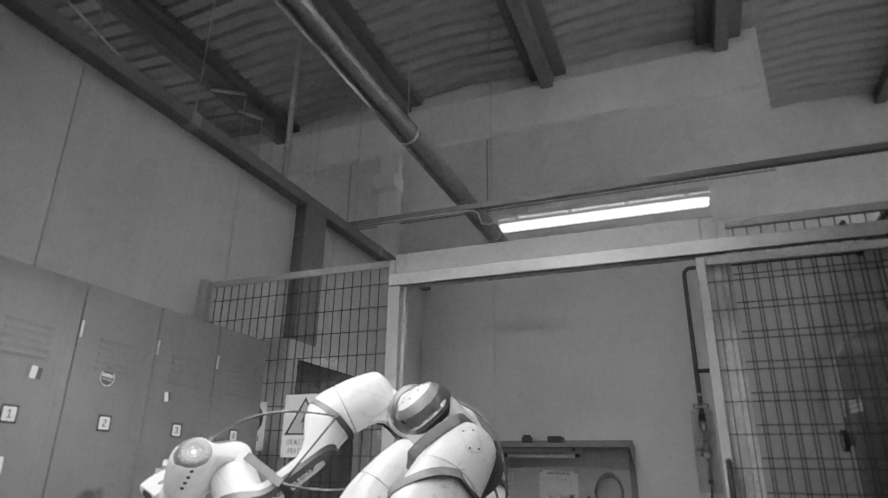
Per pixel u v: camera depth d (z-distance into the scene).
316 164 10.611
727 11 7.762
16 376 1.669
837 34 8.761
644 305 4.885
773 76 9.674
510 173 9.260
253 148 11.320
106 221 2.584
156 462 2.065
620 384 4.768
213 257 3.156
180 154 3.024
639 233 2.287
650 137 8.604
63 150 2.440
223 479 1.221
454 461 0.901
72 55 2.524
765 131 8.030
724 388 2.013
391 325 2.519
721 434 1.949
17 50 2.308
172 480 1.184
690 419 4.498
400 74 9.604
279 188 3.680
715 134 8.268
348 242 4.480
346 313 4.336
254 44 9.151
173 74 9.929
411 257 2.625
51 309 1.784
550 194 3.979
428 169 5.573
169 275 2.869
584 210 3.824
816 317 4.406
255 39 9.068
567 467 4.710
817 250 2.017
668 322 4.775
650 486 4.455
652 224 2.280
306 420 1.303
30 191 2.291
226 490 1.204
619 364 4.811
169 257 2.882
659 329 4.783
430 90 10.108
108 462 1.898
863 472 2.786
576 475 4.610
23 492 1.651
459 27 8.729
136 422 2.009
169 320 2.188
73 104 2.502
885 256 4.126
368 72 4.386
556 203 8.817
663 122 8.603
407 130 5.008
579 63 9.431
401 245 9.576
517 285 5.346
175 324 2.211
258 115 10.408
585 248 2.347
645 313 4.862
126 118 2.743
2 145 2.214
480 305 5.415
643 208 3.698
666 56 8.916
